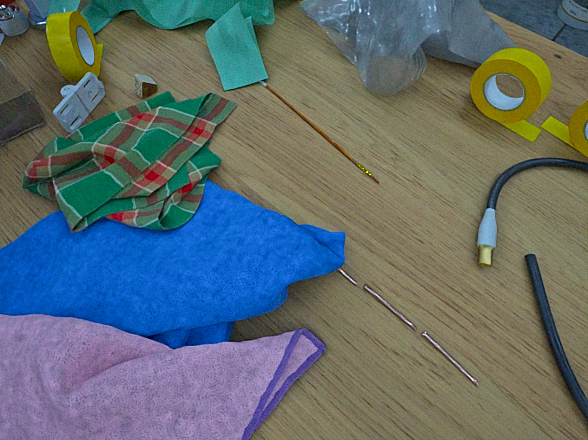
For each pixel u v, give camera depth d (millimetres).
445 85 398
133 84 399
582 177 340
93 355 238
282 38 436
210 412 234
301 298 286
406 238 310
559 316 278
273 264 257
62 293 267
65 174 327
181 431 230
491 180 339
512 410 248
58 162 317
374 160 349
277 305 261
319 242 292
